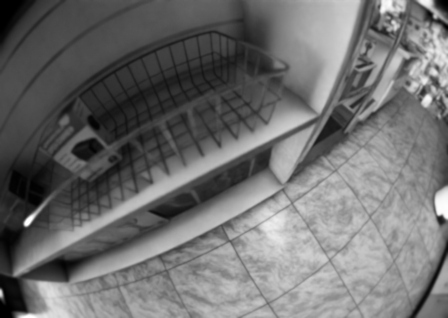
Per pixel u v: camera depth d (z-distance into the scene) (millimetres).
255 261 586
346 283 474
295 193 717
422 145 772
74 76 188
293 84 288
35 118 164
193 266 587
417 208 554
